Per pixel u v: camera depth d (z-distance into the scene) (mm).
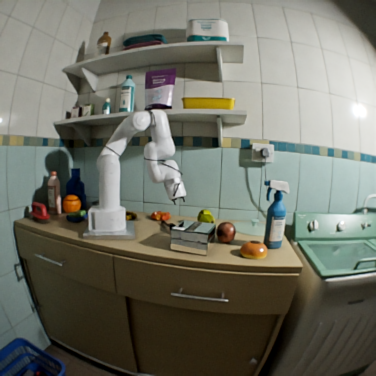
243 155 1068
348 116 898
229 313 668
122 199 1241
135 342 781
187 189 1150
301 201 1023
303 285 686
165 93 1007
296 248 852
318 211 1004
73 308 813
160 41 940
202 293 631
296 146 999
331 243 818
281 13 894
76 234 773
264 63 979
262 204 1072
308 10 844
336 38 827
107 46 1044
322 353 566
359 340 517
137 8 1096
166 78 1007
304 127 977
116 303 743
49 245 758
